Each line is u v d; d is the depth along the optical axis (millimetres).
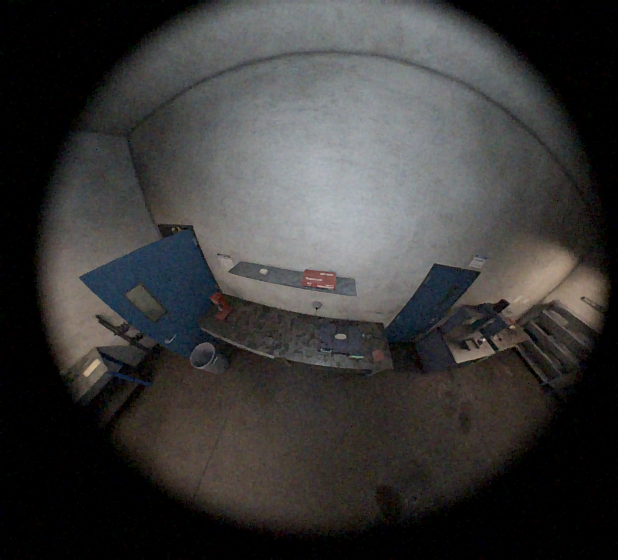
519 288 1058
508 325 774
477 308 1237
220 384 1190
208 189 951
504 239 775
